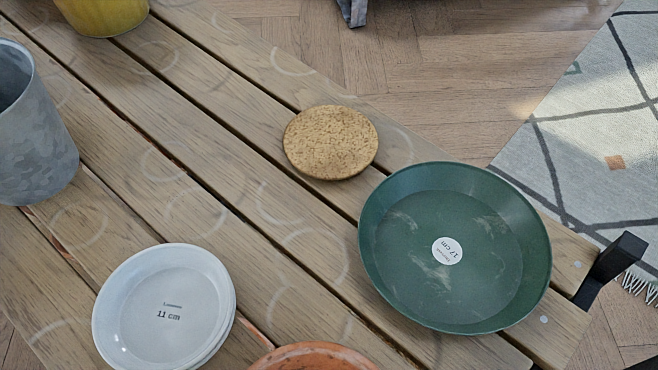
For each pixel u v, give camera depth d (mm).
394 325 392
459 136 1417
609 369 1043
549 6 1782
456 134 1422
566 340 387
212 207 455
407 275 416
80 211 451
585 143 1400
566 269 422
